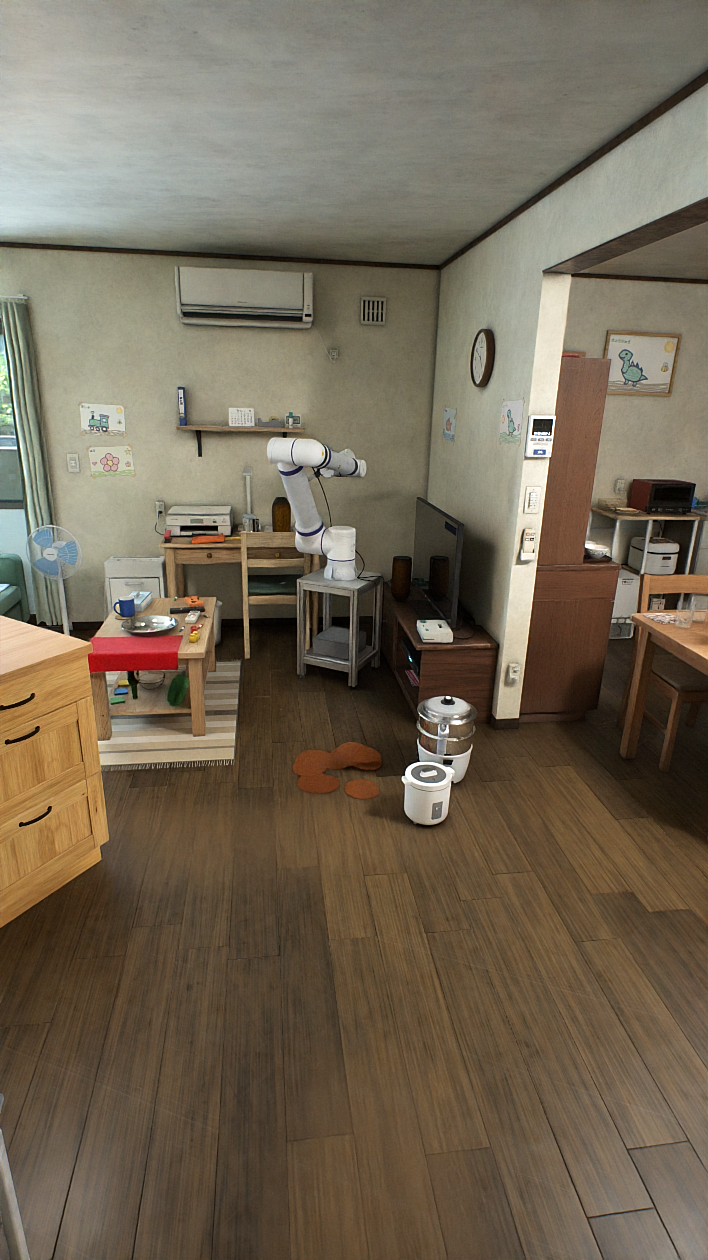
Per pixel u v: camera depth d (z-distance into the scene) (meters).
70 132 2.175
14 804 1.933
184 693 3.218
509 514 3.100
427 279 4.181
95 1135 1.479
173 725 3.309
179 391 4.027
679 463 4.812
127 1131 1.489
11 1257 0.824
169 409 4.229
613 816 2.675
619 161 2.100
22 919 2.078
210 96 1.888
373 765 2.980
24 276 3.883
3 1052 1.659
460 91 1.819
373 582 3.772
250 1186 1.391
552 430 2.869
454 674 3.294
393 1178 1.412
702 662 2.472
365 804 2.713
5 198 2.942
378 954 1.981
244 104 1.934
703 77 1.683
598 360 2.870
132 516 4.417
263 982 1.876
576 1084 1.617
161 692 3.347
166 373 4.157
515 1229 1.330
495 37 1.546
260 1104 1.553
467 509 3.733
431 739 2.788
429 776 2.566
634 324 4.444
